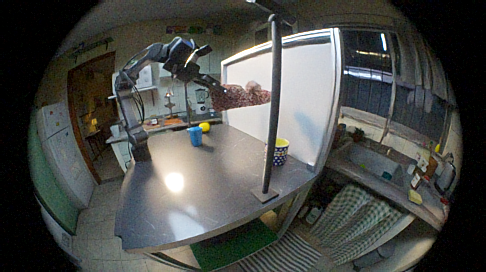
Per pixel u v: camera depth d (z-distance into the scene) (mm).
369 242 342
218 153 586
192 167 475
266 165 296
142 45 922
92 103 1767
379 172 593
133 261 453
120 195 286
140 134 453
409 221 158
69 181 506
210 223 258
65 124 530
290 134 541
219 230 256
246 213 291
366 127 755
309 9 600
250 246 683
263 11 964
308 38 286
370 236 363
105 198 1019
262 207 309
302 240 849
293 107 486
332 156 592
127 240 155
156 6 478
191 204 308
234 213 290
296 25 631
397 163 465
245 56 613
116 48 704
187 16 944
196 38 1063
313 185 1038
